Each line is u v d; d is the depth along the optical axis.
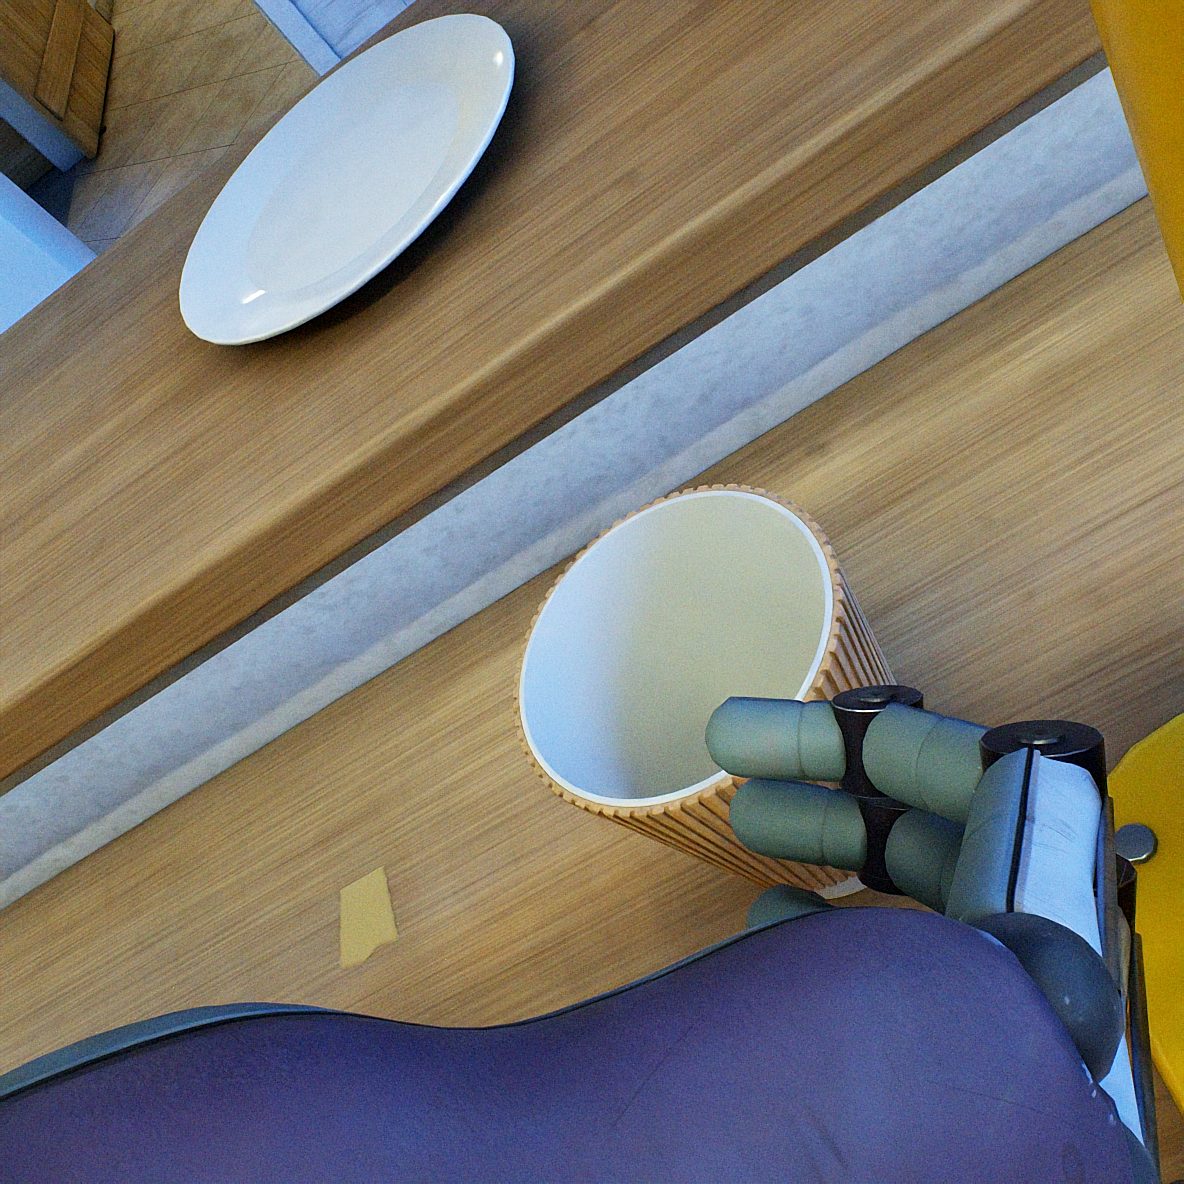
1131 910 0.167
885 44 0.365
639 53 0.442
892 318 0.499
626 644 0.399
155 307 0.563
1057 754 0.155
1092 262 0.477
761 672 0.426
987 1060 0.097
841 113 0.360
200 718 0.582
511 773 0.505
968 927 0.108
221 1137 0.076
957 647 0.423
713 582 0.396
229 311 0.487
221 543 0.425
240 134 3.669
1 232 1.967
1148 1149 0.123
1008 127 0.374
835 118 0.360
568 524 0.543
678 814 0.317
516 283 0.407
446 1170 0.078
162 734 0.585
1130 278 0.463
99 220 3.961
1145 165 0.174
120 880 0.609
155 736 0.585
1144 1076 0.134
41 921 0.627
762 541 0.372
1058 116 0.450
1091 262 0.478
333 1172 0.076
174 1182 0.073
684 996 0.096
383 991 0.482
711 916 0.421
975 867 0.128
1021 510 0.437
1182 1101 0.300
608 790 0.367
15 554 0.509
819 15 0.392
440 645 0.570
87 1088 0.079
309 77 3.602
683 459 0.530
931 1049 0.095
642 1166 0.084
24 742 0.468
